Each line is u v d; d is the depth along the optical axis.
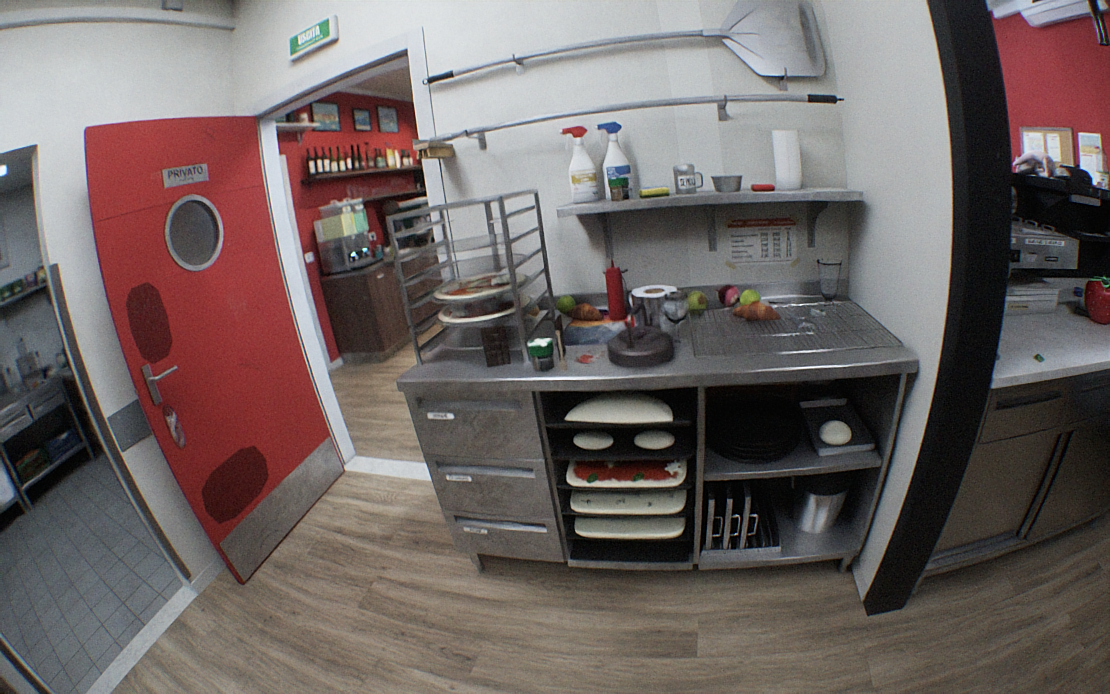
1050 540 0.940
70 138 0.886
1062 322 0.908
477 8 1.443
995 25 1.789
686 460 1.357
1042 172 1.081
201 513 1.392
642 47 1.392
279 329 2.020
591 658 1.226
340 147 4.226
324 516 2.042
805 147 1.388
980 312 0.734
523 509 1.409
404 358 4.197
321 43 1.557
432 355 1.476
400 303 4.399
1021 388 0.766
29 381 1.964
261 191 1.874
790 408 1.394
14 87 0.512
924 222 0.885
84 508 1.875
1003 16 1.624
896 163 0.982
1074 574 0.723
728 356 1.108
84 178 1.004
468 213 1.752
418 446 2.659
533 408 1.262
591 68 1.459
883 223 1.140
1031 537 0.881
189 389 1.440
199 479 1.422
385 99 4.960
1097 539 0.758
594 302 1.730
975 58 0.546
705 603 1.366
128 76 1.098
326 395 2.405
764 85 1.345
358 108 4.460
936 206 0.812
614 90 1.472
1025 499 0.887
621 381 1.153
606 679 1.139
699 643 1.210
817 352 1.097
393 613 1.454
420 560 1.740
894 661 0.891
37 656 0.587
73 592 1.124
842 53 1.146
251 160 1.783
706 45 1.339
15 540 1.262
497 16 1.444
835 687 0.898
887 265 1.148
